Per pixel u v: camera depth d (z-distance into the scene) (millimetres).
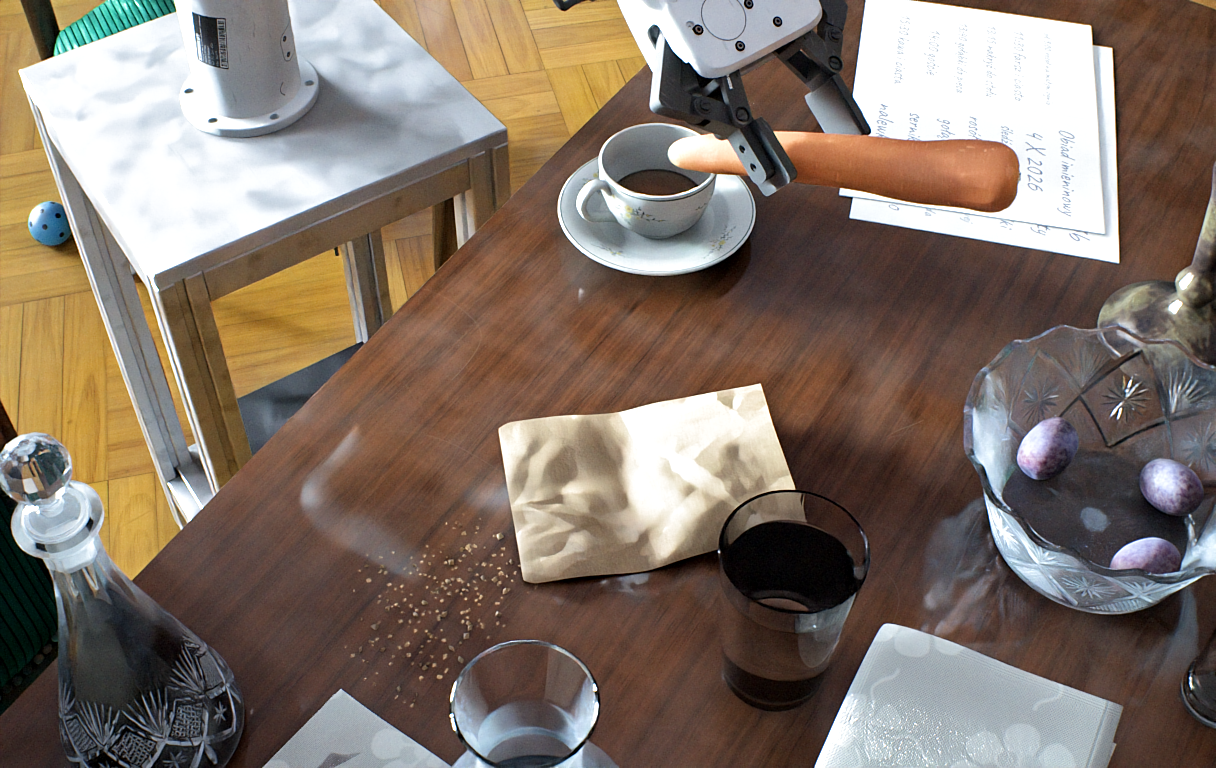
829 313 1038
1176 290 1008
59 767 797
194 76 1240
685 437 931
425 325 1032
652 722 818
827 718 819
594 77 2523
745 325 1030
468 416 974
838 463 945
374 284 1746
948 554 895
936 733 756
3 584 998
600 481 931
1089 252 1081
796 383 993
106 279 1495
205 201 1190
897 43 1263
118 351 1574
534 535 897
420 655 849
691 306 1043
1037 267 1071
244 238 1161
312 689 833
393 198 1231
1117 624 858
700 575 886
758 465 903
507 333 1026
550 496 919
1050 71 1237
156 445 1694
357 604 873
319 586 882
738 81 798
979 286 1057
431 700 828
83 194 1419
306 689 833
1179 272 1067
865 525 911
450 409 978
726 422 929
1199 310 980
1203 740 803
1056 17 1298
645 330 1027
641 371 1001
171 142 1244
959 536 904
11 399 2021
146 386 1634
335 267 2199
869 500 924
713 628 860
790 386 991
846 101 820
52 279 2188
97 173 1217
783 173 799
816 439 959
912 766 743
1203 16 1304
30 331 2112
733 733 813
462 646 853
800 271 1068
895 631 793
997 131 1178
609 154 1074
